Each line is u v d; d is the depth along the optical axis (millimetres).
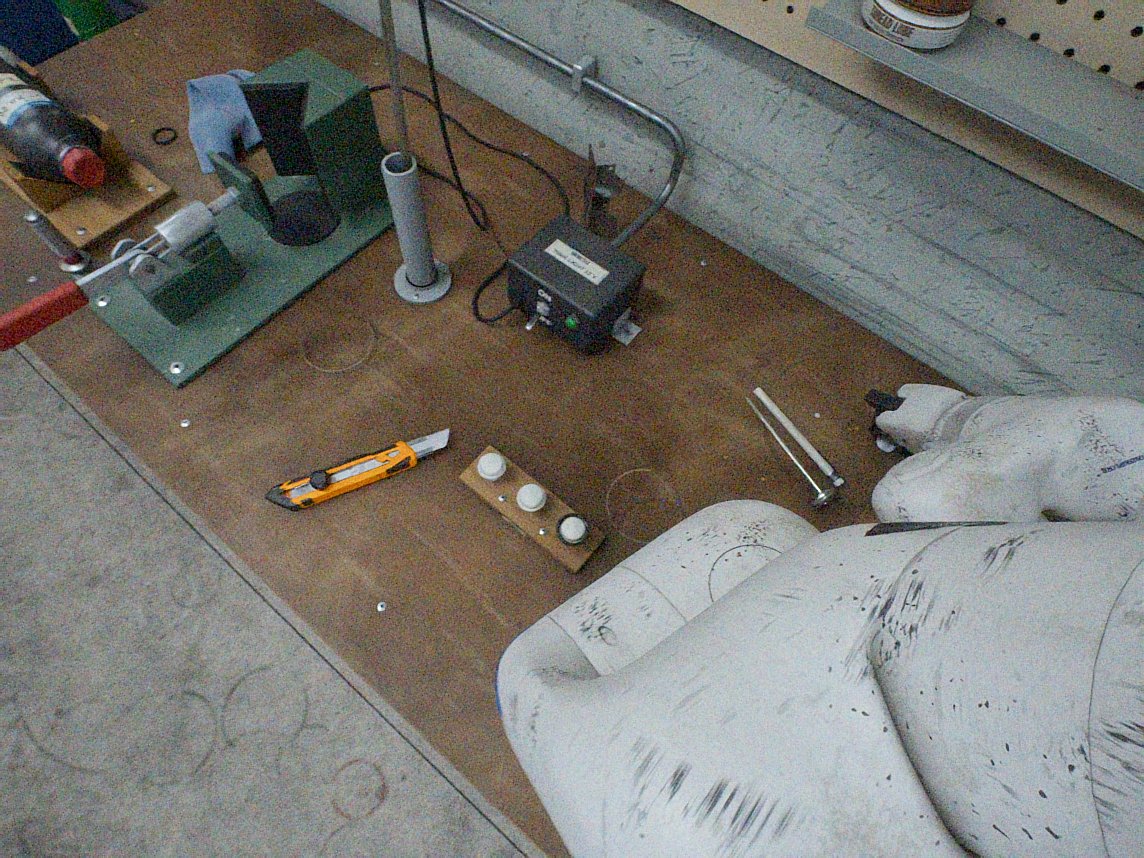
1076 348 574
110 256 707
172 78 850
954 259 592
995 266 571
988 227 551
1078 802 102
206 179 767
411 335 677
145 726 1273
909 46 402
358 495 593
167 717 1282
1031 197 511
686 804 133
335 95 624
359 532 577
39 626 1348
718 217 744
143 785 1226
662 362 677
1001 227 543
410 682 522
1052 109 387
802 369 682
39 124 653
